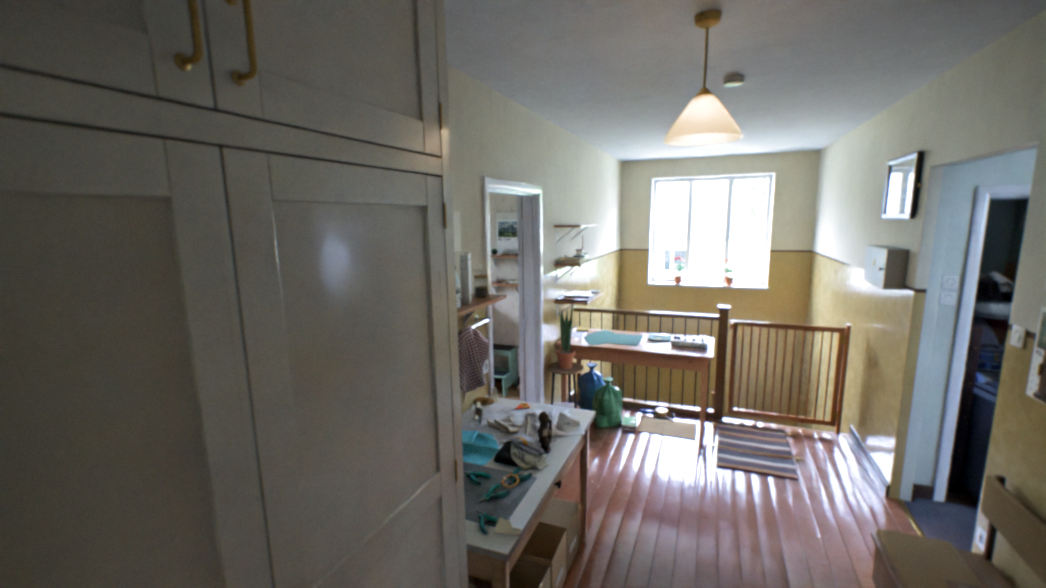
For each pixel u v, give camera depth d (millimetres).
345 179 908
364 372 998
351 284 949
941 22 1908
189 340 656
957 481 3094
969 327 2820
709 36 2016
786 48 2178
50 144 506
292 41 792
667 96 3019
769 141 4961
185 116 631
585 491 2627
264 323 759
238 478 730
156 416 625
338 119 884
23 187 488
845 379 3855
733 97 3073
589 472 3428
